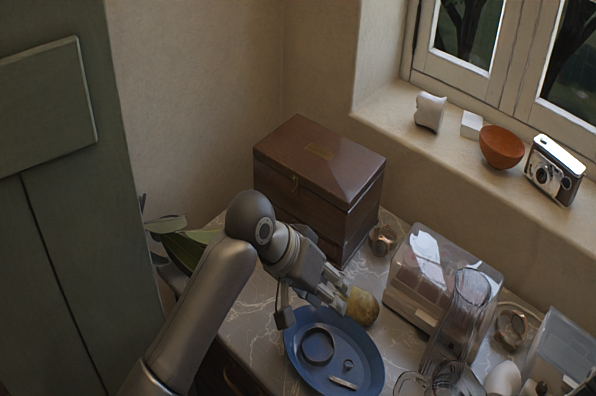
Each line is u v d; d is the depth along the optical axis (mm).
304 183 841
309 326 767
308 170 850
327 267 640
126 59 717
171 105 850
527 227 784
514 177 860
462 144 942
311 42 1006
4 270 539
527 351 739
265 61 1048
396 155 962
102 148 552
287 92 1137
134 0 683
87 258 620
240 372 814
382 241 888
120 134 559
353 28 904
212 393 1032
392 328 779
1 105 424
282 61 1099
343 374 702
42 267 577
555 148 802
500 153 820
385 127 971
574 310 763
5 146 448
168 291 1053
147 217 905
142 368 468
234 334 756
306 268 591
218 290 499
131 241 655
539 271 797
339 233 833
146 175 860
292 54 1067
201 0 809
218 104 967
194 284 502
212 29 864
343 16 909
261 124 1132
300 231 629
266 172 907
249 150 1130
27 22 415
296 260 586
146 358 480
